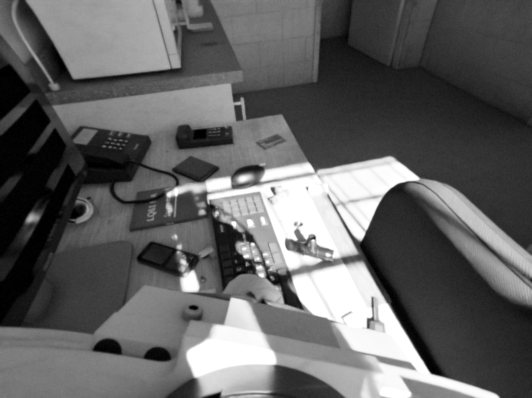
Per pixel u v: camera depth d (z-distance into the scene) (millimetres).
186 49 1178
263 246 619
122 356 69
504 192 1778
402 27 3046
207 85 991
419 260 459
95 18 858
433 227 415
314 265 594
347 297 542
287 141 945
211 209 701
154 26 896
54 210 524
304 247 593
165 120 1033
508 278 329
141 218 704
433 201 422
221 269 575
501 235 376
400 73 3196
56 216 527
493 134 2238
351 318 509
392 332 493
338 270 584
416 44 3143
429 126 2370
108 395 64
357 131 2371
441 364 446
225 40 1247
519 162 1978
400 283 520
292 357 64
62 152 587
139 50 927
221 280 579
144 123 1024
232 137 938
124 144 893
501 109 2486
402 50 3135
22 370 63
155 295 99
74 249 656
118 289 561
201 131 964
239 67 1004
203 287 570
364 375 65
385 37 3274
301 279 573
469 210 400
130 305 90
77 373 63
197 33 1349
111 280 577
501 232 379
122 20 871
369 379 65
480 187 1819
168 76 969
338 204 1765
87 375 63
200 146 938
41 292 533
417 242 456
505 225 1593
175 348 74
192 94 998
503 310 330
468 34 2664
